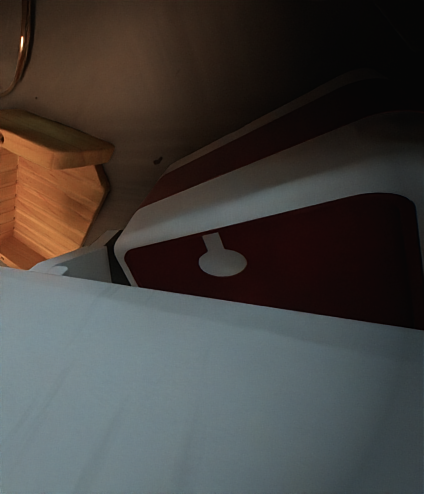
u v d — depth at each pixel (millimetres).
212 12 61
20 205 158
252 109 66
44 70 99
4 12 96
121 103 87
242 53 61
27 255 177
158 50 72
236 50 62
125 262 50
